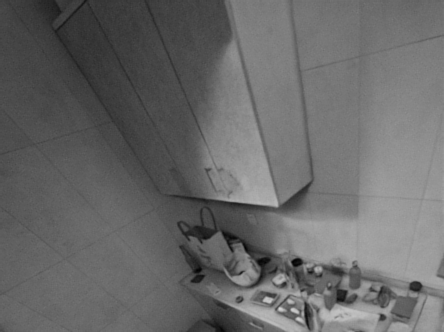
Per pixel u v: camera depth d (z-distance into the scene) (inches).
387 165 35.66
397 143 32.89
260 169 34.74
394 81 28.43
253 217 62.50
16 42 35.46
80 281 51.10
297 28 29.76
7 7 33.96
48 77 38.94
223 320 78.79
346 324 47.67
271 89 29.81
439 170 32.51
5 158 37.95
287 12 28.19
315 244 57.41
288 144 35.57
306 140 38.81
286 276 53.88
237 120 30.85
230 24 23.37
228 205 65.25
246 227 68.28
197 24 25.02
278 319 52.29
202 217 66.38
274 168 34.72
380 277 52.65
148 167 51.50
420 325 44.24
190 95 32.00
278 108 31.73
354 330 46.28
